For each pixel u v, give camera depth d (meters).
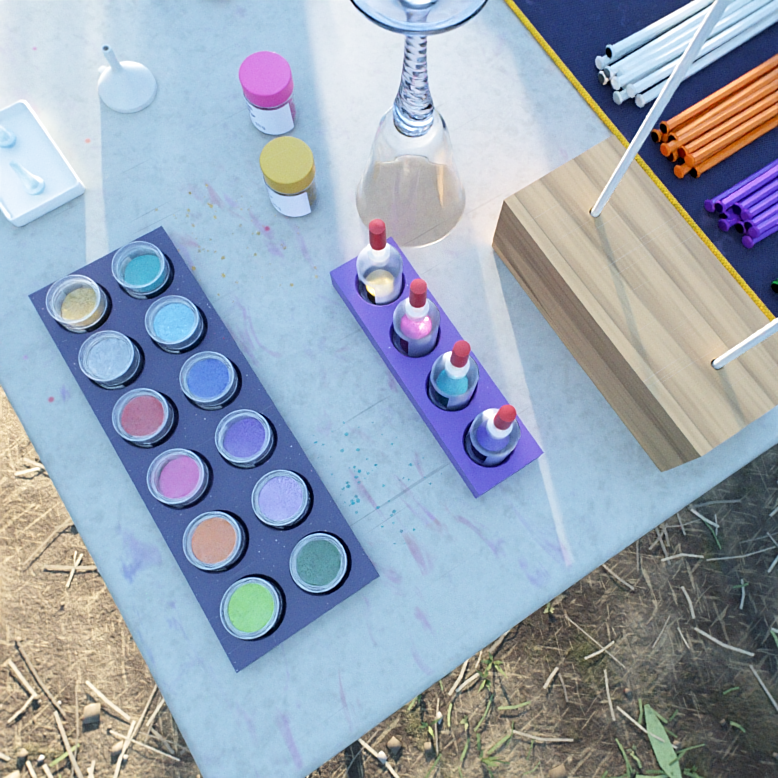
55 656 1.067
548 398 0.418
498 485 0.403
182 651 0.377
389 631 0.381
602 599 1.102
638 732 1.053
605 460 0.409
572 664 1.076
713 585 1.111
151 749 1.032
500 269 0.440
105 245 0.440
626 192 0.394
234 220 0.446
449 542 0.394
